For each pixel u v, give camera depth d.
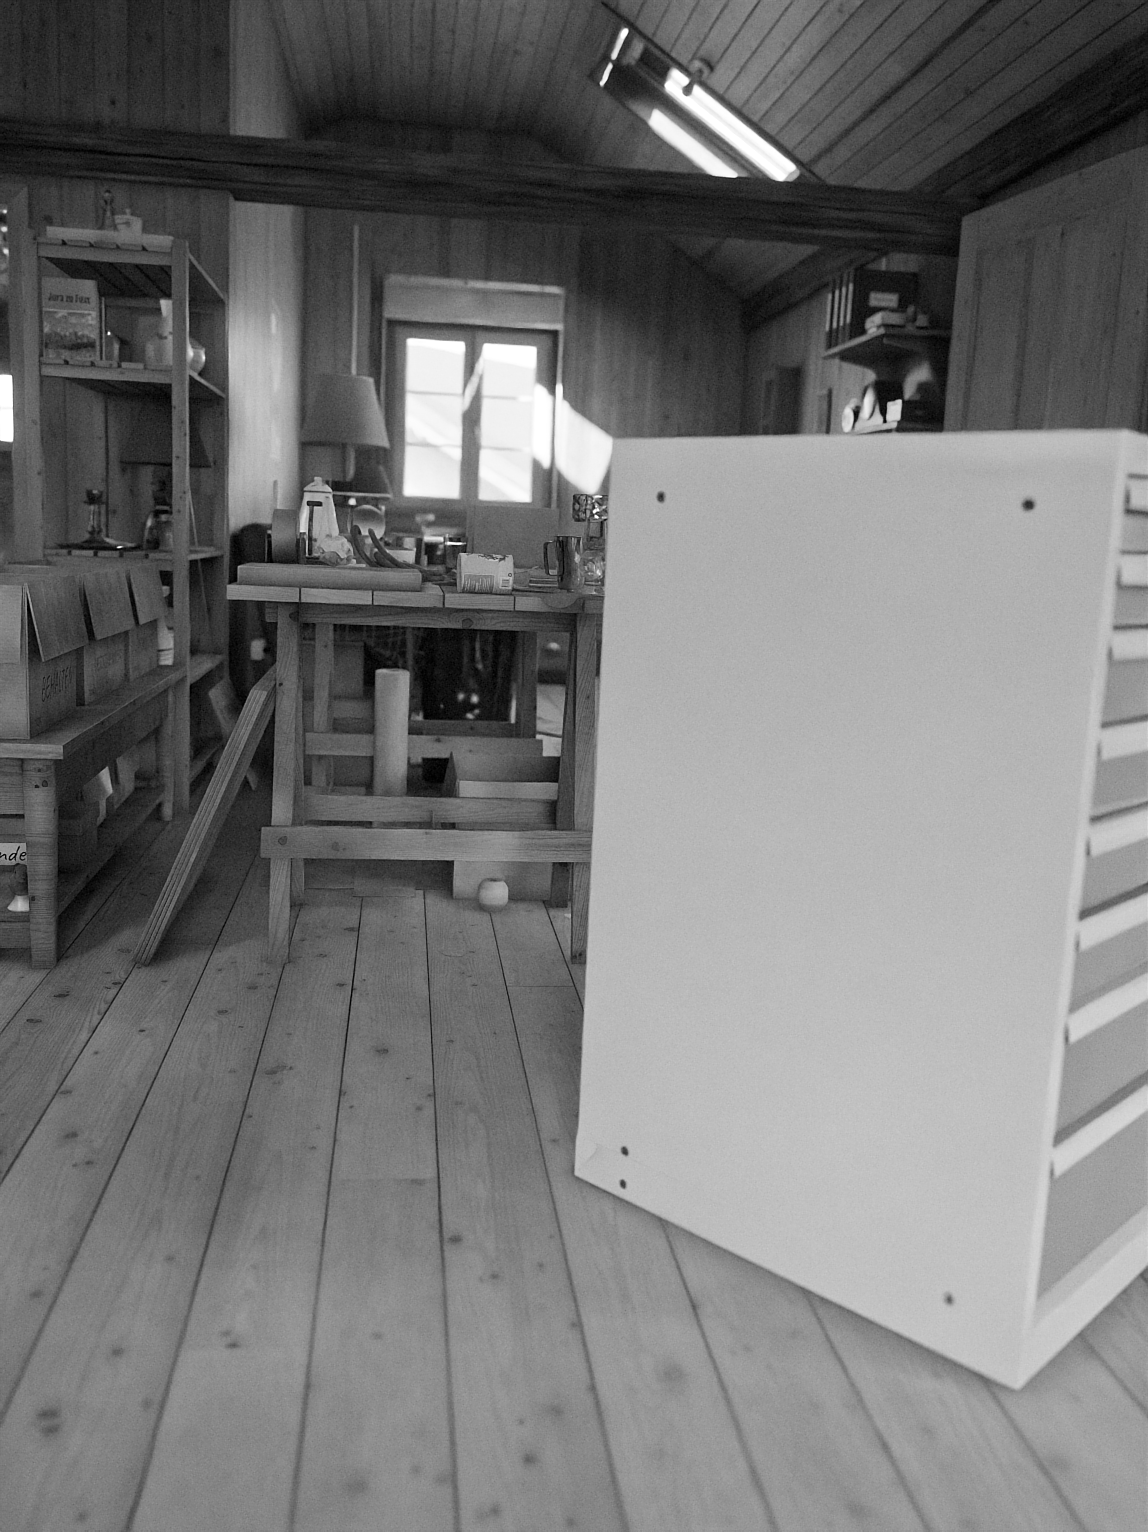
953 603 1.403
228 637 4.862
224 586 4.735
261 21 5.431
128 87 4.503
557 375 8.131
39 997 2.461
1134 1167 1.677
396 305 7.886
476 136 7.856
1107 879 1.467
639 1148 1.782
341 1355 1.444
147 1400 1.357
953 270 5.163
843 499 1.481
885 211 4.847
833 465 1.485
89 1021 2.357
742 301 8.212
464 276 7.982
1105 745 1.353
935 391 5.310
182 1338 1.466
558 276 8.050
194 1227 1.691
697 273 8.149
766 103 5.629
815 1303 1.587
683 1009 1.707
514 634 4.663
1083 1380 1.462
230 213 4.642
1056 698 1.336
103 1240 1.651
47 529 4.712
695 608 1.636
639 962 1.752
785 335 7.447
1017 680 1.362
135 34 4.479
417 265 7.938
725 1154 1.682
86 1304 1.516
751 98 5.675
